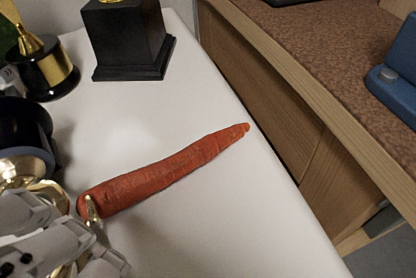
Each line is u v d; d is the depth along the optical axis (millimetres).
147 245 185
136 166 232
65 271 148
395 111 186
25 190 92
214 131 254
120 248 184
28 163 180
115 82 315
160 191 215
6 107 183
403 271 875
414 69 183
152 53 296
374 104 197
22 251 59
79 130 265
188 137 251
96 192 185
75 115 281
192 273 171
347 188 246
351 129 202
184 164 210
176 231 191
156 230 192
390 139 174
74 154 245
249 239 185
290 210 197
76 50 378
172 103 283
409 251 917
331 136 249
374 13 306
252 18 304
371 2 328
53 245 72
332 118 222
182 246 184
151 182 199
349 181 241
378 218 265
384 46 253
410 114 174
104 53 296
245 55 388
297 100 290
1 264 51
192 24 600
